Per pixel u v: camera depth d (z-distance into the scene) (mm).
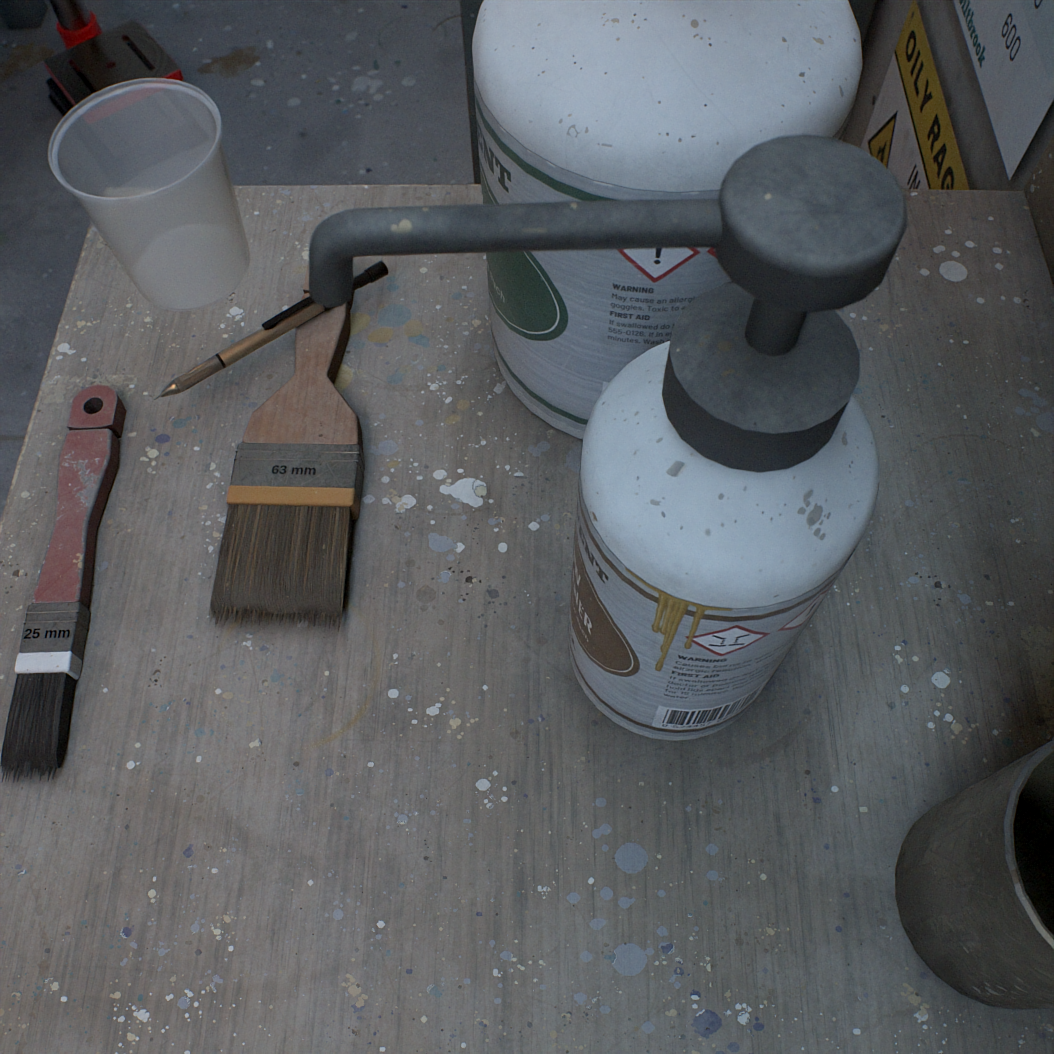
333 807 431
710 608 300
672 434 280
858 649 460
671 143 338
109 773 439
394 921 409
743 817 426
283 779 437
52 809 432
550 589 477
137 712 452
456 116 1924
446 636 467
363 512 498
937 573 477
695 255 380
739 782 433
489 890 414
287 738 445
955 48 750
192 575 483
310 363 520
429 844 423
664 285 395
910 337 542
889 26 899
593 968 399
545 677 456
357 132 1909
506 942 404
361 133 1907
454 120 1919
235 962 402
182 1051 387
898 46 861
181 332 553
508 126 363
